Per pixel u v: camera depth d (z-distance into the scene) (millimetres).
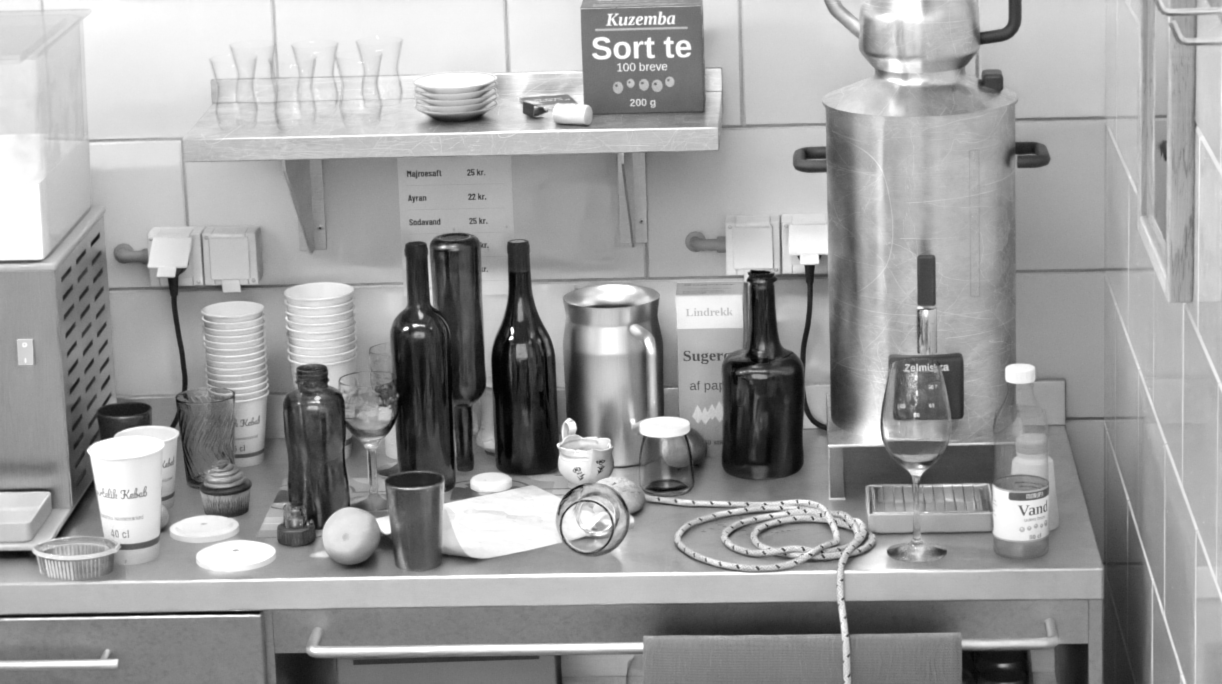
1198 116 3390
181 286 4593
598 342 4387
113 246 4584
